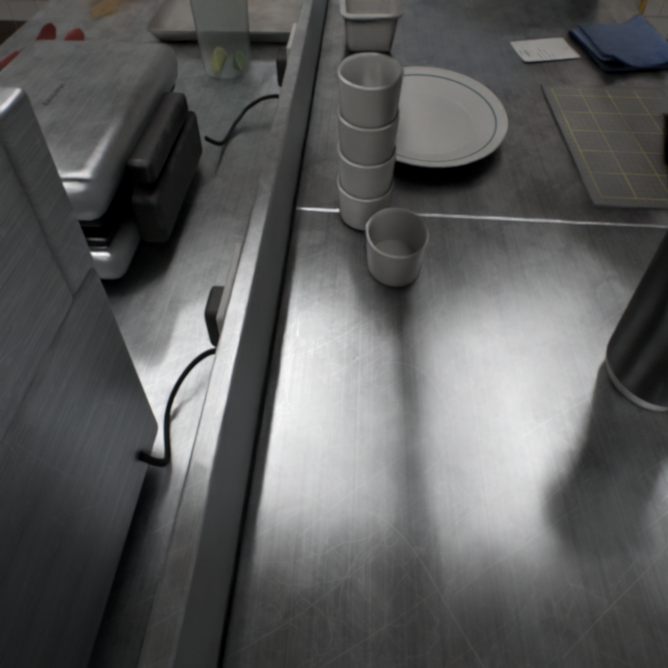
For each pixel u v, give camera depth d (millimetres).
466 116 765
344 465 421
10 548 239
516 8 1055
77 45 645
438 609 353
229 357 360
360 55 541
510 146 724
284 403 458
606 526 388
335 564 372
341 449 430
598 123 756
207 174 684
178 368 483
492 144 692
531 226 613
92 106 546
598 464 420
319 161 702
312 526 389
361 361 487
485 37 963
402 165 695
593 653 336
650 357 413
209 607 308
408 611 352
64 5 1075
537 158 705
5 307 230
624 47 902
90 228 523
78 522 299
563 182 669
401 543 381
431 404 457
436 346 498
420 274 562
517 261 574
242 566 371
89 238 515
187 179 629
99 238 514
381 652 337
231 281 417
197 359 466
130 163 528
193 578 274
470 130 739
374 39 903
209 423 327
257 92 829
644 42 907
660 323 395
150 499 403
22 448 245
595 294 542
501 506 398
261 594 359
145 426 392
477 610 353
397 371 480
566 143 725
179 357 491
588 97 806
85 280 301
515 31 980
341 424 445
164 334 509
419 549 378
